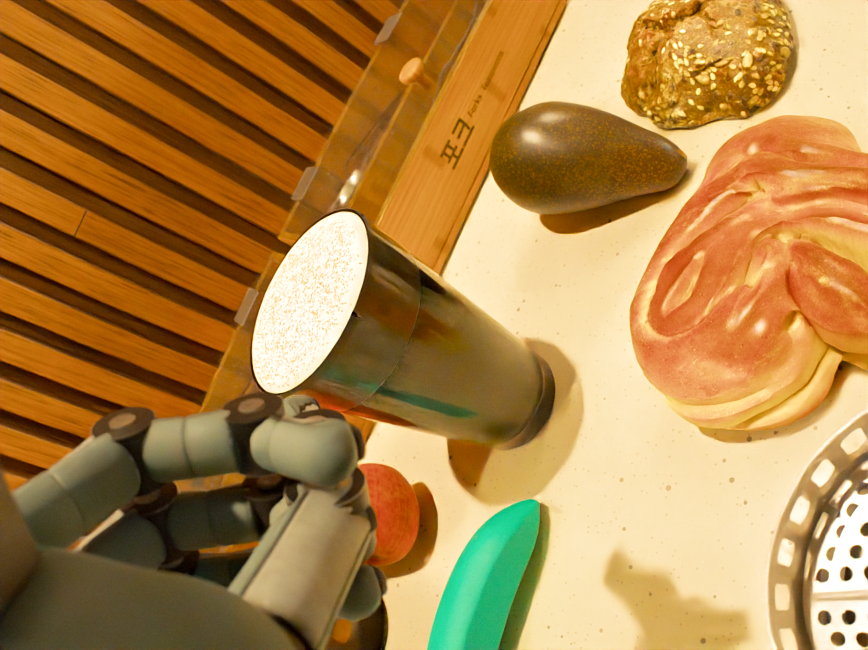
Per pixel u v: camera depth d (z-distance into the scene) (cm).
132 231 53.4
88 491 10.5
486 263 41.5
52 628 6.1
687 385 23.1
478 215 44.2
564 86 42.5
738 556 22.4
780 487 22.2
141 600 7.1
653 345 24.5
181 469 12.0
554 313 35.3
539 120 32.2
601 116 31.5
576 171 31.8
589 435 30.4
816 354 20.7
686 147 32.3
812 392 21.1
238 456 12.2
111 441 11.4
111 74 47.7
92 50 46.2
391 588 36.3
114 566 7.5
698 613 22.6
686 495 25.3
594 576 27.0
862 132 24.4
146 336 56.3
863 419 12.4
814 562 14.3
